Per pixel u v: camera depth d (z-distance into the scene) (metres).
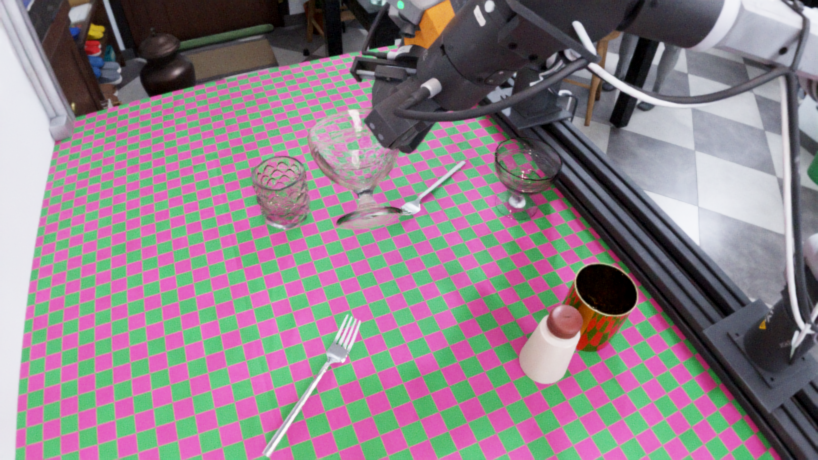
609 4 0.227
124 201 0.778
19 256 0.645
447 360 0.592
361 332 0.618
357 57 0.525
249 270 0.683
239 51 2.743
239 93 1.008
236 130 0.915
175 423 0.526
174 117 0.948
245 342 0.604
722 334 0.562
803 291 0.304
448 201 0.785
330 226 0.744
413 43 0.490
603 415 0.541
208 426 0.526
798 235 0.278
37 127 0.821
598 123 2.282
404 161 0.853
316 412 0.543
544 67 0.826
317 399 0.554
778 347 0.492
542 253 0.712
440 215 0.763
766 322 0.509
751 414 0.525
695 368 0.580
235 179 0.817
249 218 0.753
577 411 0.545
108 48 2.517
